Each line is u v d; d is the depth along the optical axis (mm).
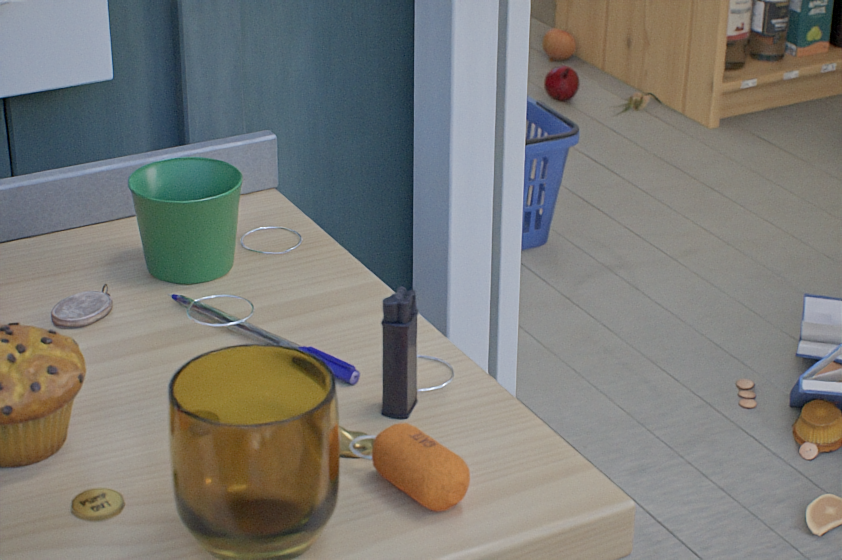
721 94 3821
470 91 1312
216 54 1267
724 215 3391
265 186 1199
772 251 3248
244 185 1191
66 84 1206
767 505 2497
